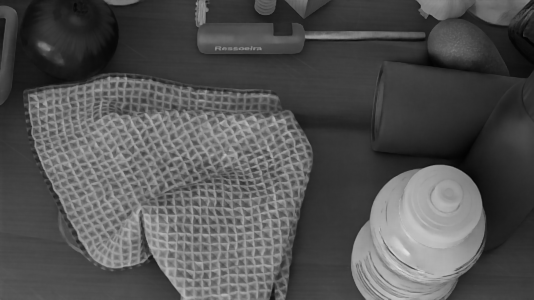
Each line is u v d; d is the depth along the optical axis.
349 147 0.901
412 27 0.962
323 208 0.874
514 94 0.695
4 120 0.886
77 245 0.842
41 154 0.869
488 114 0.836
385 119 0.838
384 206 0.752
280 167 0.849
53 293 0.822
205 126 0.876
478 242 0.746
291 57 0.936
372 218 0.757
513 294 0.853
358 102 0.922
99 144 0.872
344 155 0.897
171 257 0.807
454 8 0.904
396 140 0.849
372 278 0.809
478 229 0.747
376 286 0.809
